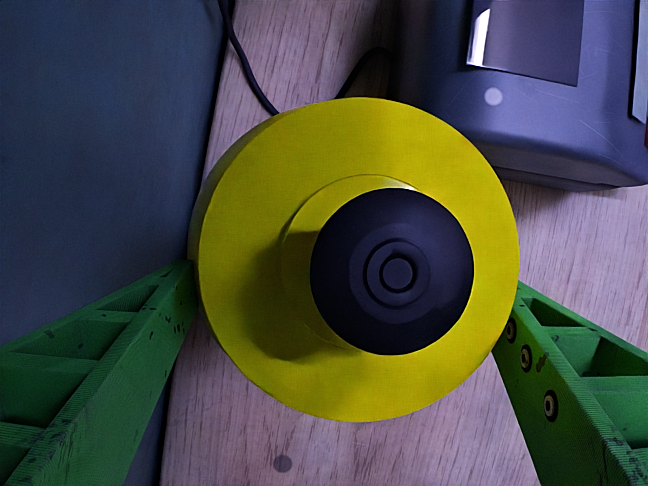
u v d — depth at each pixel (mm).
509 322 86
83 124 146
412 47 236
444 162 81
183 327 98
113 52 157
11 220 116
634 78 208
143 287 92
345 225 58
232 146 109
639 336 327
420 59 218
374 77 311
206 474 319
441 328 60
